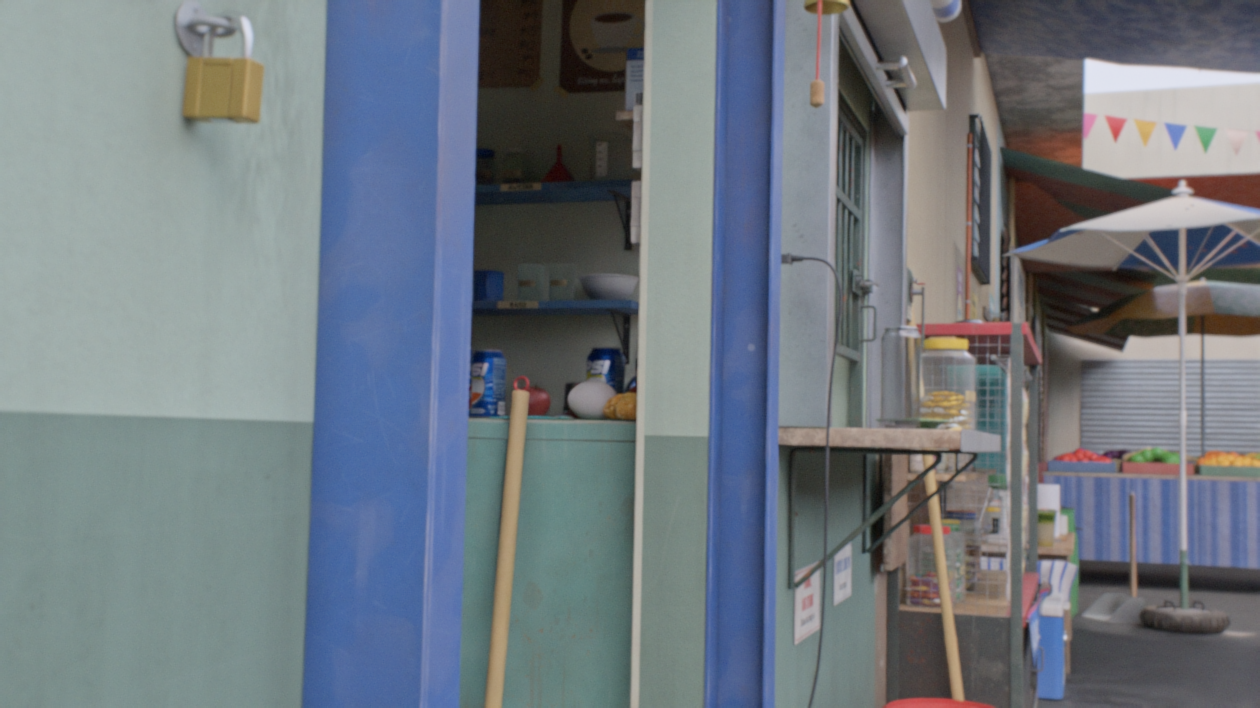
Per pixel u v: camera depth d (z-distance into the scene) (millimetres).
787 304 2285
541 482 2064
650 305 1899
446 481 897
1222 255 7007
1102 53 5914
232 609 819
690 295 1883
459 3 916
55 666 681
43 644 673
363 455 889
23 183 660
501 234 3669
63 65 686
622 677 2006
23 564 660
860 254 3223
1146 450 9063
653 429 1886
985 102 7326
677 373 1881
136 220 737
